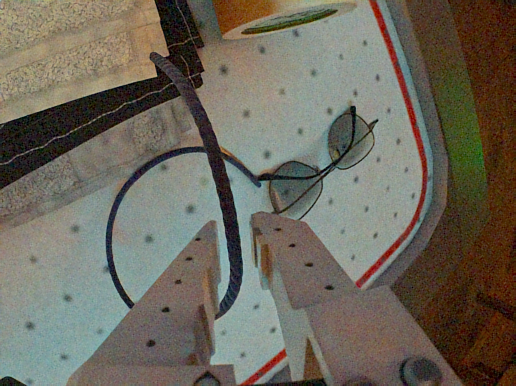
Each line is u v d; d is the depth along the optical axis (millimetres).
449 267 399
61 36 145
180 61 195
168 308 71
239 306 273
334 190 300
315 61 268
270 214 108
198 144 233
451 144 351
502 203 2303
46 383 203
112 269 192
